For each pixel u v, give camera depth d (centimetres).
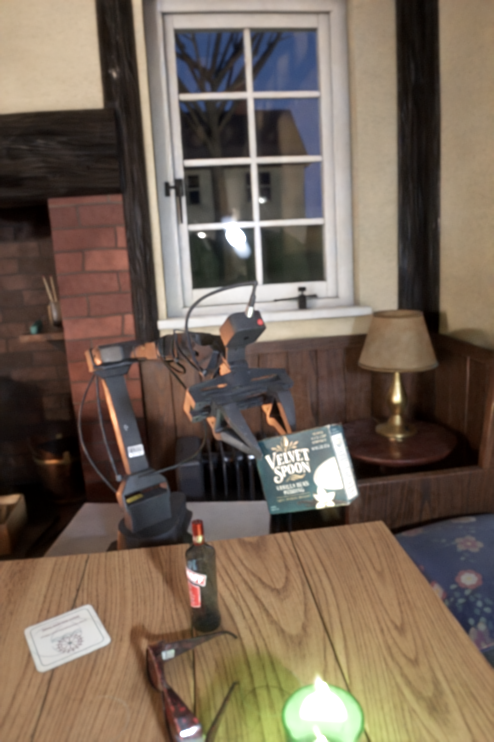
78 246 165.7
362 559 79.6
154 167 170.2
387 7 162.5
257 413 186.7
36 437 237.0
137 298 171.9
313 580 75.2
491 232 140.2
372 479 125.3
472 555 100.9
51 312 193.1
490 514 122.1
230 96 172.1
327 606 69.2
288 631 64.9
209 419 64.4
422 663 58.0
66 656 61.9
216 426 63.4
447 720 50.2
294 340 181.5
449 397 172.8
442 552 103.6
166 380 180.1
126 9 152.8
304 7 166.0
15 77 154.0
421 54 165.8
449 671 56.5
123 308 171.7
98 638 65.0
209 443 171.0
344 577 75.4
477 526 111.2
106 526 116.6
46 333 175.0
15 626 67.9
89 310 170.4
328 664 59.0
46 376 248.7
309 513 197.9
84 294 169.2
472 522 113.7
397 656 59.4
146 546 95.9
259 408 186.4
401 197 175.2
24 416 251.5
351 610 68.1
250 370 66.3
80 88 157.1
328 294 189.7
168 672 59.1
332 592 72.1
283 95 174.1
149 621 68.2
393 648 60.7
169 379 180.2
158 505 100.6
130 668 60.0
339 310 178.1
